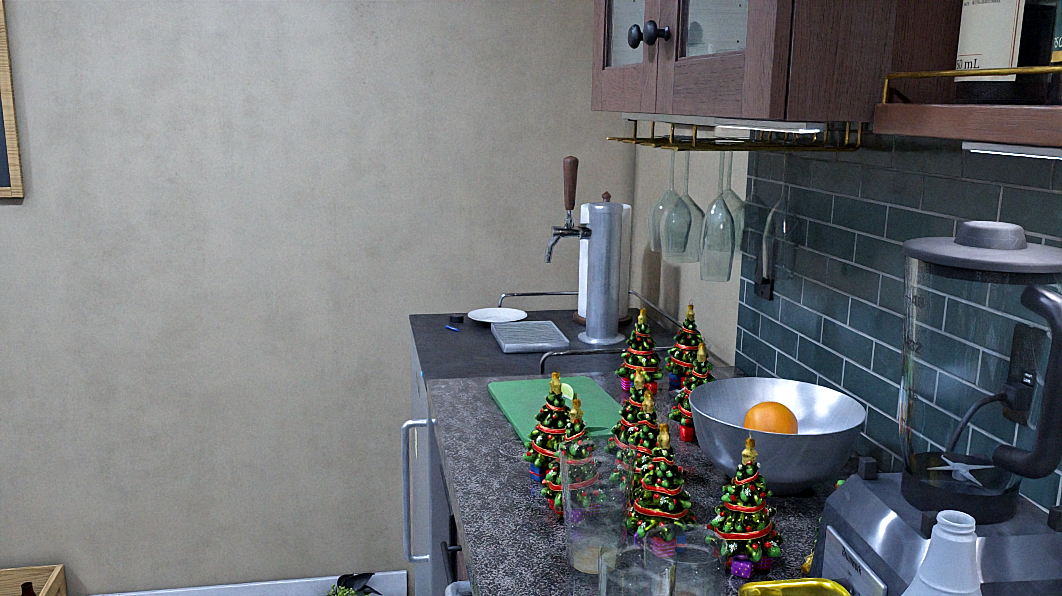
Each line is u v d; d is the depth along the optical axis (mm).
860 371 1352
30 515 2360
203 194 2267
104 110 2179
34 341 2266
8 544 2366
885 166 1272
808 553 1057
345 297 2395
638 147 2434
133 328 2306
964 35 869
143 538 2433
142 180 2232
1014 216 1021
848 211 1372
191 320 2330
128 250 2262
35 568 2364
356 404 2465
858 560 833
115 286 2275
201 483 2430
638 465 1149
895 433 1266
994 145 783
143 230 2258
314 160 2301
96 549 2415
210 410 2391
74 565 2412
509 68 2345
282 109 2259
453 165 2373
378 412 2483
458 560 1753
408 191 2365
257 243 2319
